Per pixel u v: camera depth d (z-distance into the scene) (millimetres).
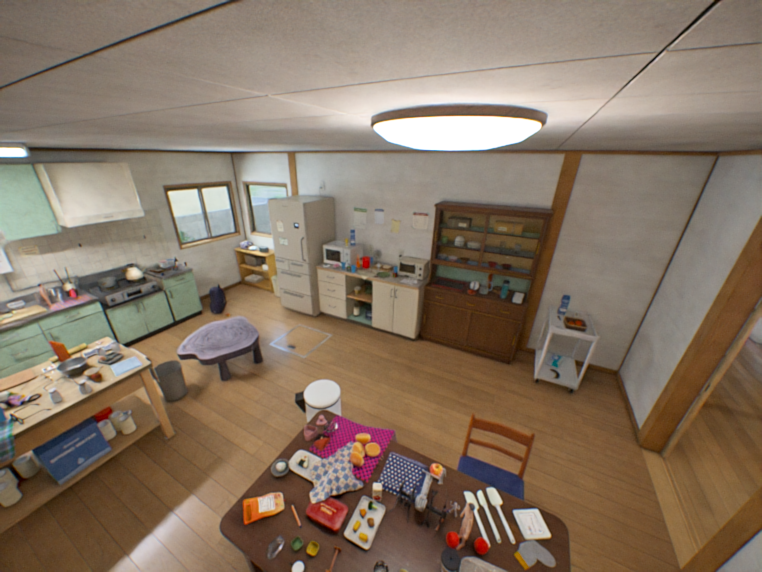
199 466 2464
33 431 1852
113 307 3704
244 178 5350
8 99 627
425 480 1499
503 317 3529
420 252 4223
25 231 3027
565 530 1410
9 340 2957
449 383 3426
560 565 1284
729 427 2855
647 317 3142
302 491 1574
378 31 299
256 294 5615
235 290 5775
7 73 436
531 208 3268
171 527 2045
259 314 4896
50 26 283
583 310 3483
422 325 4141
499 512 1476
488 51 349
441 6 248
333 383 2558
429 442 2705
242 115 892
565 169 3058
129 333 3942
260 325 4575
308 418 2469
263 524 1426
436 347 4084
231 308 5082
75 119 964
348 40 323
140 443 2653
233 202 5517
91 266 3854
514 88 525
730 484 2337
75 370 2221
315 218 4276
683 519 2106
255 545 1346
